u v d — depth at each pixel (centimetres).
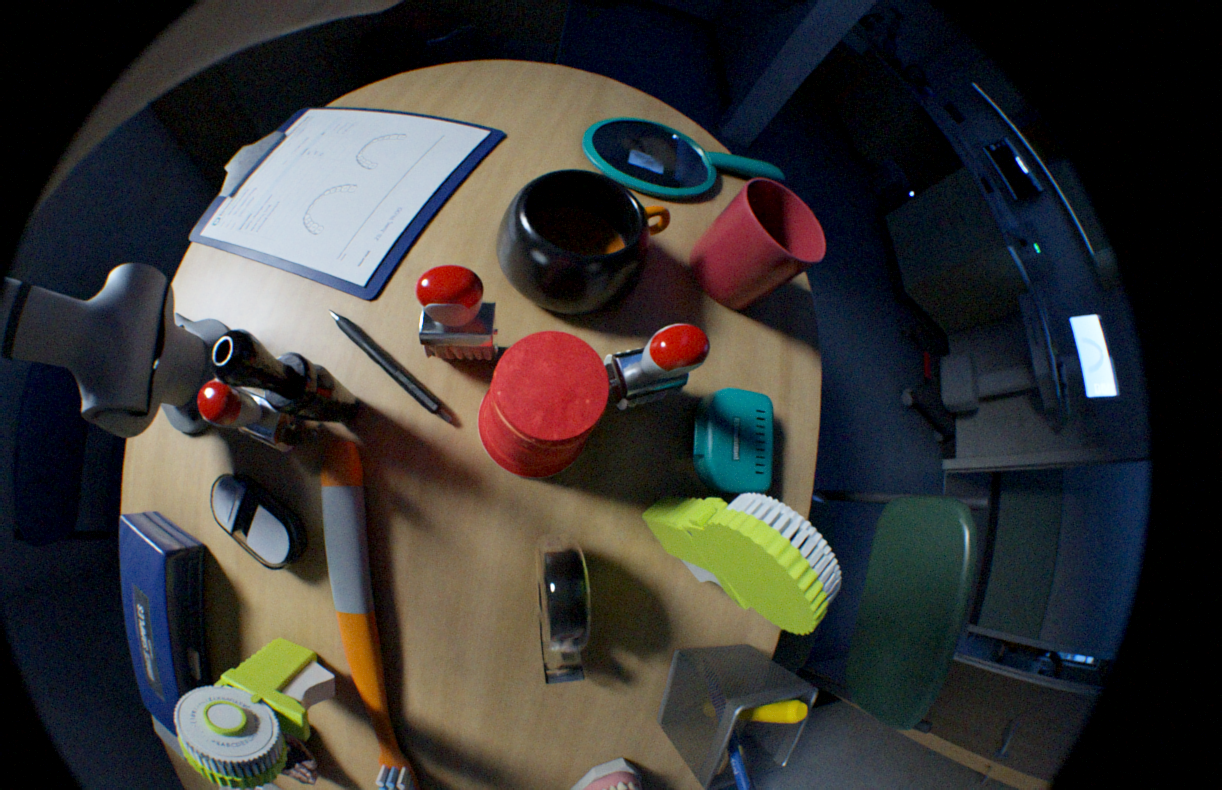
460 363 25.6
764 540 13.0
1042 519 95.7
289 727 14.4
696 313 28.8
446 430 25.2
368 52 59.7
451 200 26.0
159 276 12.3
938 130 68.1
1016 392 82.6
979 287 84.4
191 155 43.8
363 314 24.5
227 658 20.6
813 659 114.4
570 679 21.0
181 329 16.7
